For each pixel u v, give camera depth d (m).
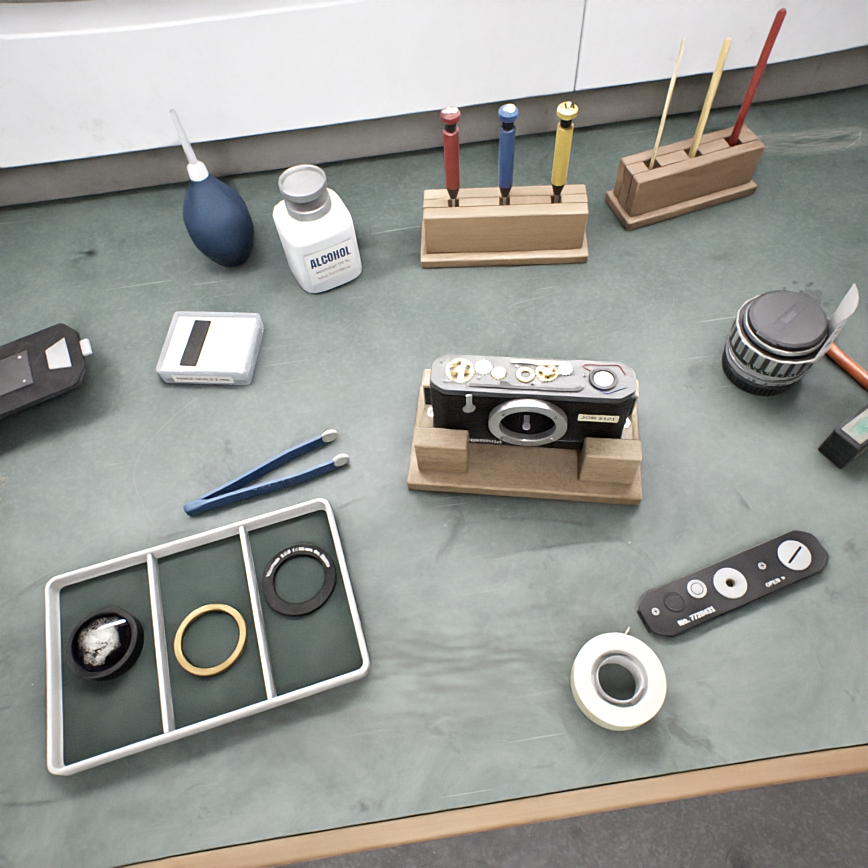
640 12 0.581
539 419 0.487
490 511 0.505
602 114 0.713
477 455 0.516
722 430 0.530
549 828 1.150
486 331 0.590
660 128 0.580
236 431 0.552
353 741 0.432
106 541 0.510
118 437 0.555
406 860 1.138
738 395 0.545
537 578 0.478
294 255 0.583
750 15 0.598
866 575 0.468
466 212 0.590
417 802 0.413
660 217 0.638
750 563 0.469
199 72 0.571
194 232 0.595
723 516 0.494
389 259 0.639
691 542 0.486
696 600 0.459
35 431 0.562
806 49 0.634
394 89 0.608
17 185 0.689
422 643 0.460
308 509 0.505
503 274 0.622
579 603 0.468
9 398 0.535
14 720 0.450
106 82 0.568
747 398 0.543
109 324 0.616
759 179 0.666
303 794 0.419
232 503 0.520
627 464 0.471
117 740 0.435
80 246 0.668
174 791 0.423
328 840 0.406
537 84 0.623
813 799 1.153
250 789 0.422
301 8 0.540
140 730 0.437
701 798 1.160
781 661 0.443
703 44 0.613
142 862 0.407
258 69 0.576
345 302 0.615
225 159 0.696
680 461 0.518
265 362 0.586
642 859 1.122
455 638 0.460
